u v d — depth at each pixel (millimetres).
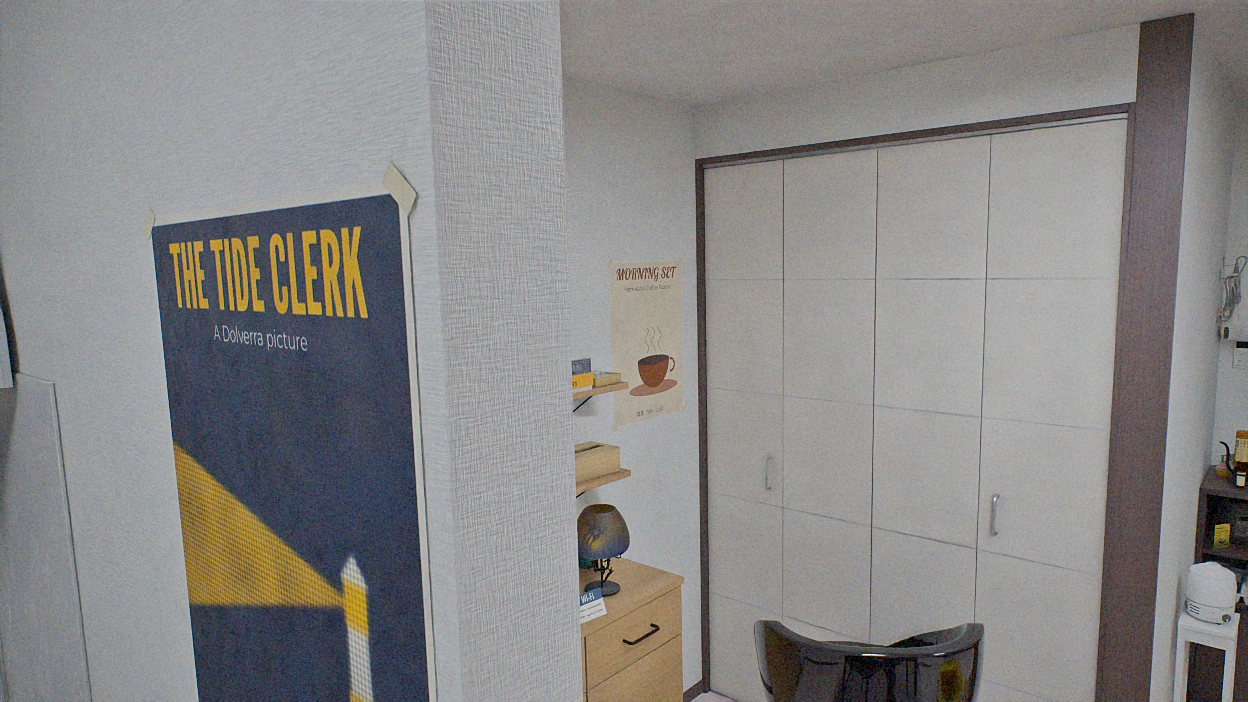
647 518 2919
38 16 870
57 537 1064
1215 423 3329
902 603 2659
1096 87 2107
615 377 2456
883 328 2595
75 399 946
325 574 554
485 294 450
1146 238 2059
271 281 558
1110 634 2221
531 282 476
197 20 594
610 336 2696
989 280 2358
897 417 2598
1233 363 3251
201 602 729
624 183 2700
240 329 603
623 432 2782
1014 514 2386
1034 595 2374
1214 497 3305
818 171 2686
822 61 2343
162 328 716
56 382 997
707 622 3229
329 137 485
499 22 445
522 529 484
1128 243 2087
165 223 682
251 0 533
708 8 1818
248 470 623
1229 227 3225
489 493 462
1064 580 2313
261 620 640
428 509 458
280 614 613
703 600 3210
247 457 621
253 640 656
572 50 2149
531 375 482
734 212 2929
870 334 2628
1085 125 2148
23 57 929
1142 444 2117
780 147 2755
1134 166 2059
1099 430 2208
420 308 441
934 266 2462
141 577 849
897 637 2686
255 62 540
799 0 1778
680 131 2916
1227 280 3248
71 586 1042
